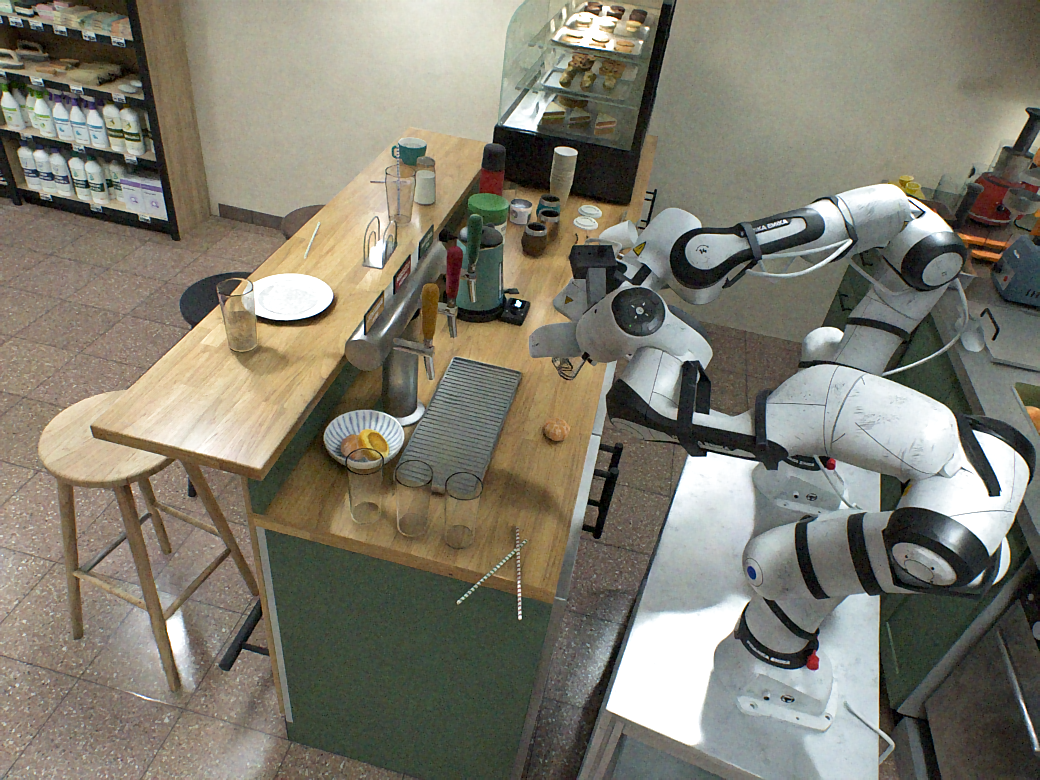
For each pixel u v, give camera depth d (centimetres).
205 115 382.6
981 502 80.1
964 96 301.9
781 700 129.1
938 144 314.5
